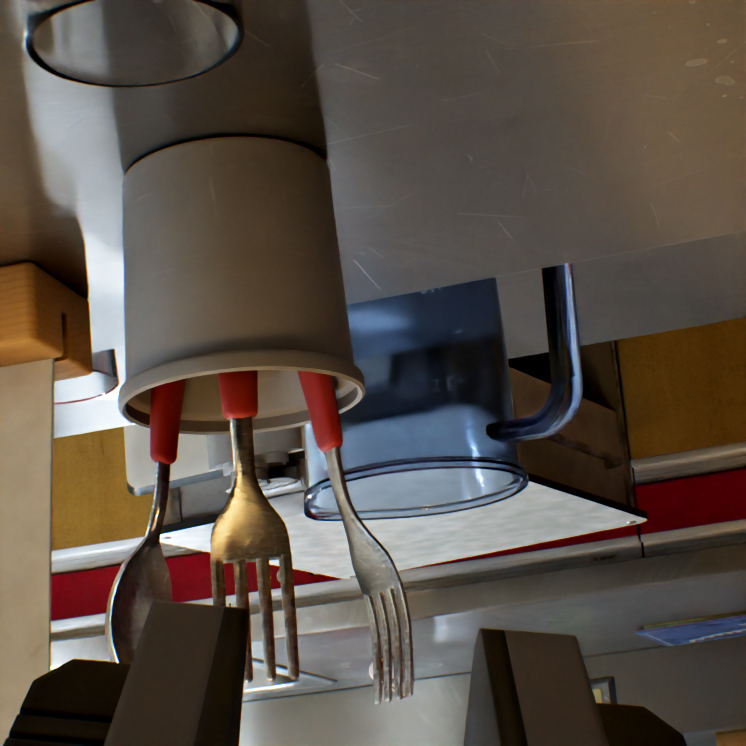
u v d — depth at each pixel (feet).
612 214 2.723
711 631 10.271
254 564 9.533
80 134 2.298
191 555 9.644
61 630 9.824
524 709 0.412
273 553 2.147
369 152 2.432
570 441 7.519
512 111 2.350
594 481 7.852
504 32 2.140
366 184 2.534
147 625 0.442
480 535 8.056
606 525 8.101
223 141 2.332
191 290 2.282
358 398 2.402
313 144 2.392
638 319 4.903
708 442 8.997
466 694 11.153
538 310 4.757
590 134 2.440
